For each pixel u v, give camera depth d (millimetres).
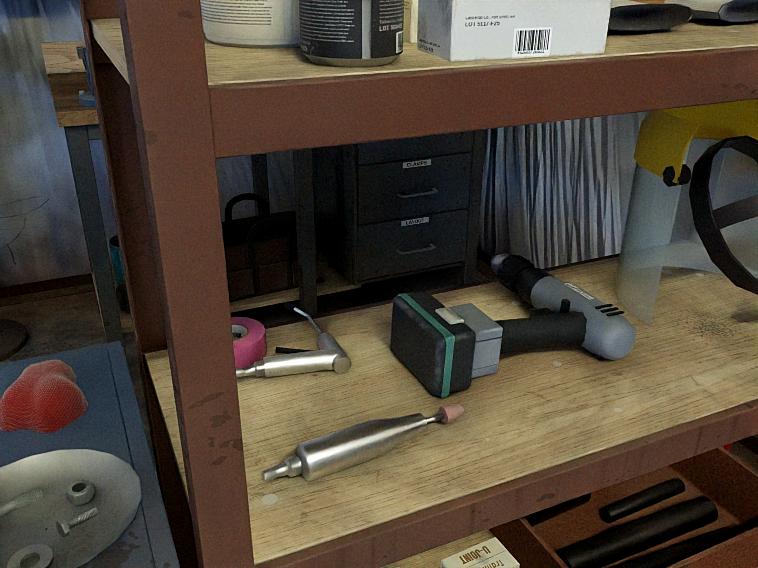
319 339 864
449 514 637
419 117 464
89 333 2653
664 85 540
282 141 432
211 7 534
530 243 2879
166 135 398
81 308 2828
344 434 672
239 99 411
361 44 452
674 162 849
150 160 400
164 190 410
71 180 2804
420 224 2587
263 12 521
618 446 718
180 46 383
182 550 1030
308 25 458
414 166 2477
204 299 448
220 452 501
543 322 841
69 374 755
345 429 681
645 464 735
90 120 1962
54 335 2638
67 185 2805
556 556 949
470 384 797
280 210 3235
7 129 2643
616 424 748
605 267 1103
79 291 2952
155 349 876
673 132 854
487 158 3041
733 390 807
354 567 613
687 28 673
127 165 781
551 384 814
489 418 755
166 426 739
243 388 801
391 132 460
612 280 1062
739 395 798
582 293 889
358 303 2888
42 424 693
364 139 454
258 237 2694
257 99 415
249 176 3105
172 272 432
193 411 478
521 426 743
